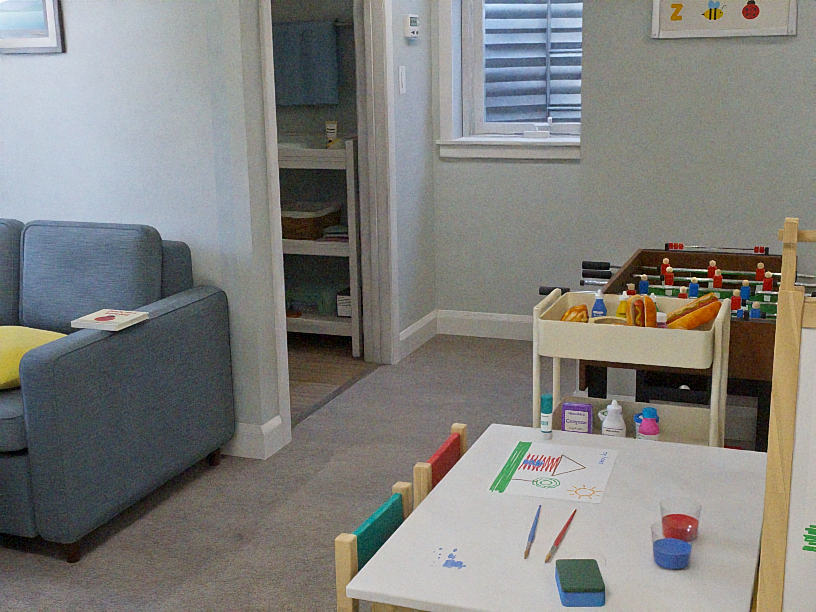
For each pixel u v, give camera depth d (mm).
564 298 2642
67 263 3346
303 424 3911
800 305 1494
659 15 3451
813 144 3381
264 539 2989
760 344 2602
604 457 2185
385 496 3261
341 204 5021
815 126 3367
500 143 4795
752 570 1704
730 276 3488
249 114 3356
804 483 1499
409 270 4765
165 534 3033
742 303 2968
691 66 3460
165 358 3122
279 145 4723
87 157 3577
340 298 4882
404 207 4658
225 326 3430
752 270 3419
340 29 4931
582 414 2541
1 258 3442
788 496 1502
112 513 2937
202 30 3317
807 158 3397
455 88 4882
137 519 3136
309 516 3131
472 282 5026
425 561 1758
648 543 1805
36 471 2757
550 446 2252
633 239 3654
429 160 4914
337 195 5176
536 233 4860
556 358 2657
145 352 3028
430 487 2125
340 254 4692
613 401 2515
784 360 1502
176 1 3326
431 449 3638
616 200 3645
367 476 3418
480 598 1635
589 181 3663
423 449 3640
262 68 3410
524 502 1979
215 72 3333
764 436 2679
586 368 2791
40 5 3492
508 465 2154
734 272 3366
